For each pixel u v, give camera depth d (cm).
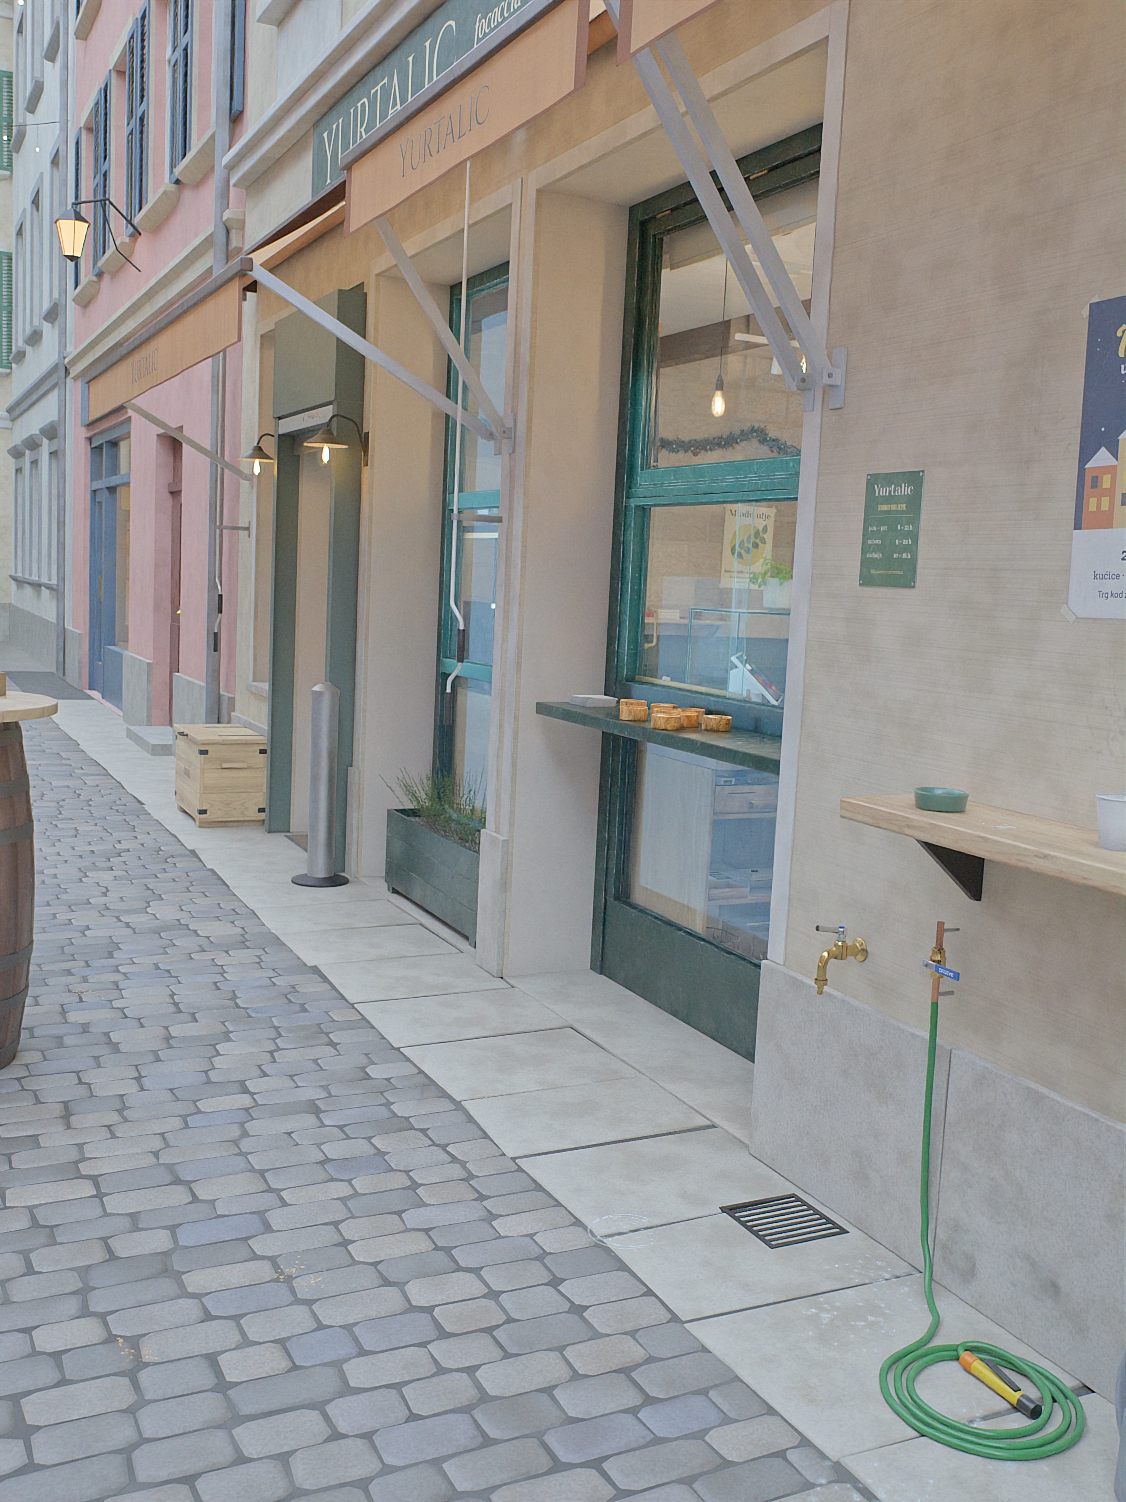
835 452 336.1
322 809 648.1
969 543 295.5
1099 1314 262.6
